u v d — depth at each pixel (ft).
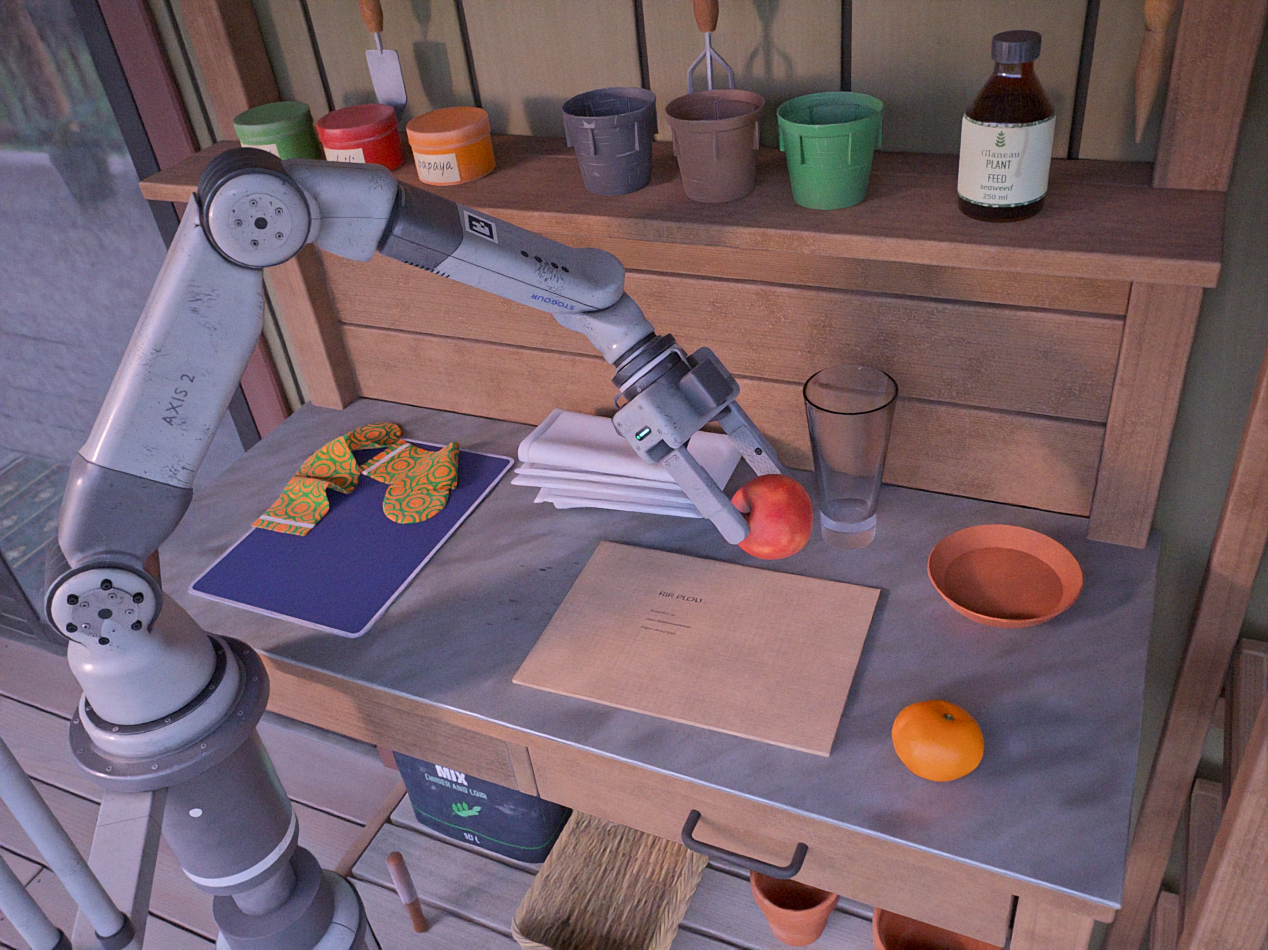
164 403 2.565
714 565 3.593
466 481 4.163
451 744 3.560
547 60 3.550
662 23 3.314
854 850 2.959
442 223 2.620
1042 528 3.585
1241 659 3.487
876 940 4.283
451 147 3.323
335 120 3.535
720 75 3.333
